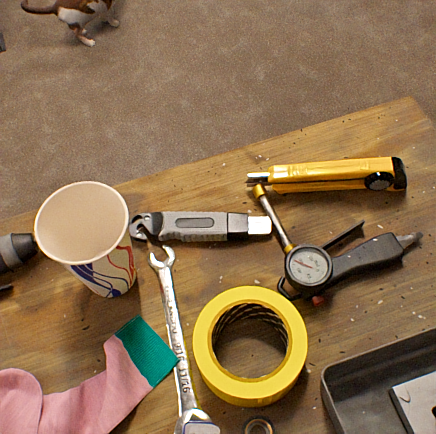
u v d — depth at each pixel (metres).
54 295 0.625
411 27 2.005
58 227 0.559
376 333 0.588
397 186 0.657
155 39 2.034
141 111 1.875
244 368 0.577
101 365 0.585
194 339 0.541
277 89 1.895
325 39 1.996
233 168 0.696
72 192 0.544
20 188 1.749
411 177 0.678
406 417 0.527
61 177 1.762
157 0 2.133
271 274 0.626
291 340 0.537
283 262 0.632
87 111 1.886
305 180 0.644
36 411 0.558
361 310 0.601
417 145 0.700
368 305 0.603
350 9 2.063
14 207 1.716
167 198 0.679
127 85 1.934
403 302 0.603
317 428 0.546
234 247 0.644
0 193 1.743
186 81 1.930
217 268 0.632
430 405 0.530
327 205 0.665
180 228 0.635
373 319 0.596
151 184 0.690
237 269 0.630
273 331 0.594
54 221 0.549
